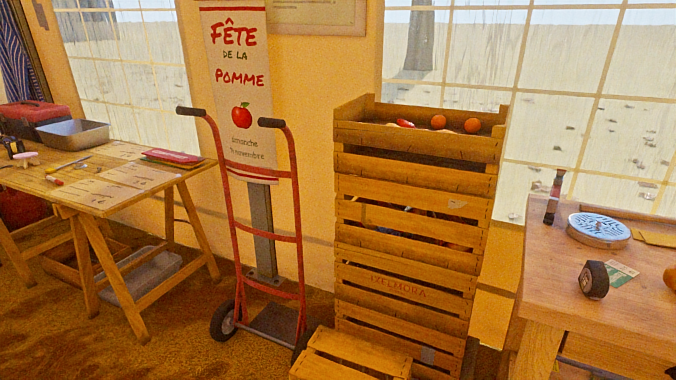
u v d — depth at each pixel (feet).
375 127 3.663
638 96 3.837
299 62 5.387
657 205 4.127
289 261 7.074
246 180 6.267
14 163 6.064
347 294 4.703
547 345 2.910
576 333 2.614
